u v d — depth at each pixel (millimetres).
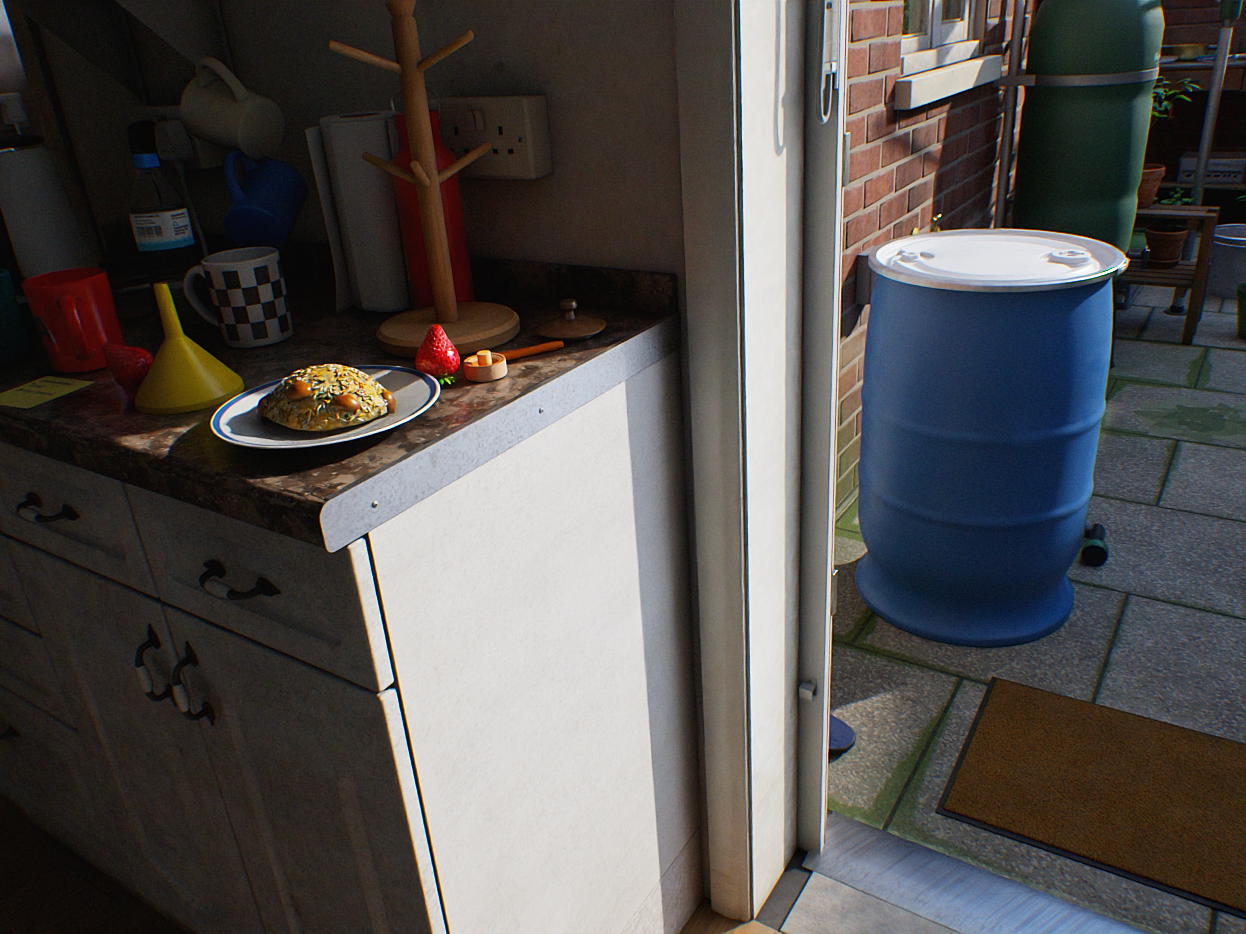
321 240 1365
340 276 1170
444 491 808
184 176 1403
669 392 1096
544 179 1113
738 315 1035
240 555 832
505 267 1179
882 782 1653
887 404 1890
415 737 833
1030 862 1481
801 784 1479
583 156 1072
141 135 1393
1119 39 2839
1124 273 3603
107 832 1326
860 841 1528
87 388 983
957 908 1406
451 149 1127
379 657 782
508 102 1053
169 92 1422
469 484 833
